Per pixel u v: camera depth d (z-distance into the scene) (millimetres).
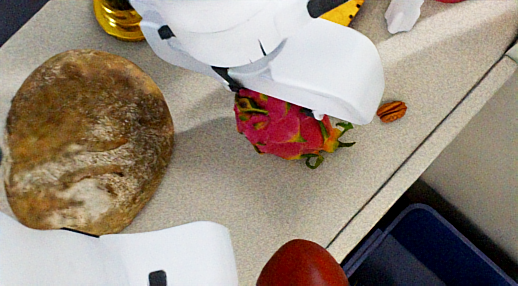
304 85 408
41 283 245
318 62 410
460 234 1108
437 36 617
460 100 606
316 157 599
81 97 551
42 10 639
